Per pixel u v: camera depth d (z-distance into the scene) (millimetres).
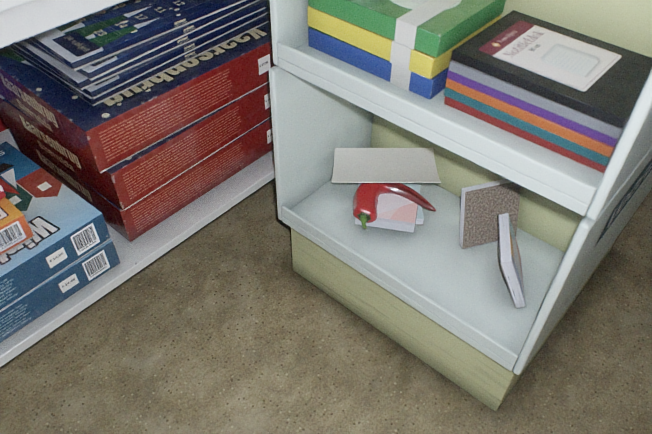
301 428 924
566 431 927
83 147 807
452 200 1059
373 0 743
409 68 733
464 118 715
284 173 967
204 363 1004
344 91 760
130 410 941
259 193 1316
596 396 971
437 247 975
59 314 831
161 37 837
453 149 688
